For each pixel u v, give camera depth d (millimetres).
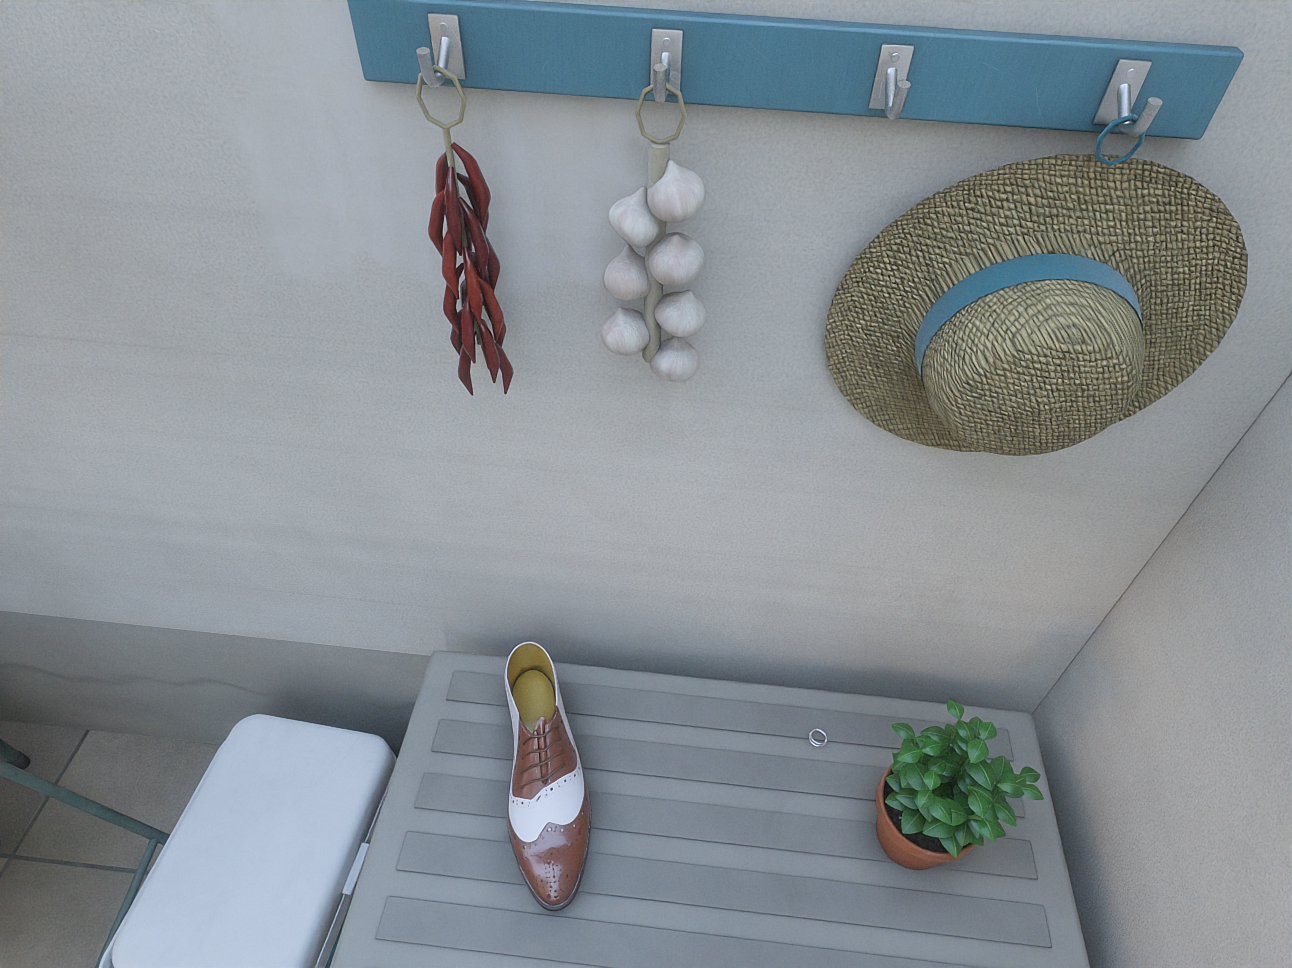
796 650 1172
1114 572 982
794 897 948
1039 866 982
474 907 932
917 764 863
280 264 784
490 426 911
